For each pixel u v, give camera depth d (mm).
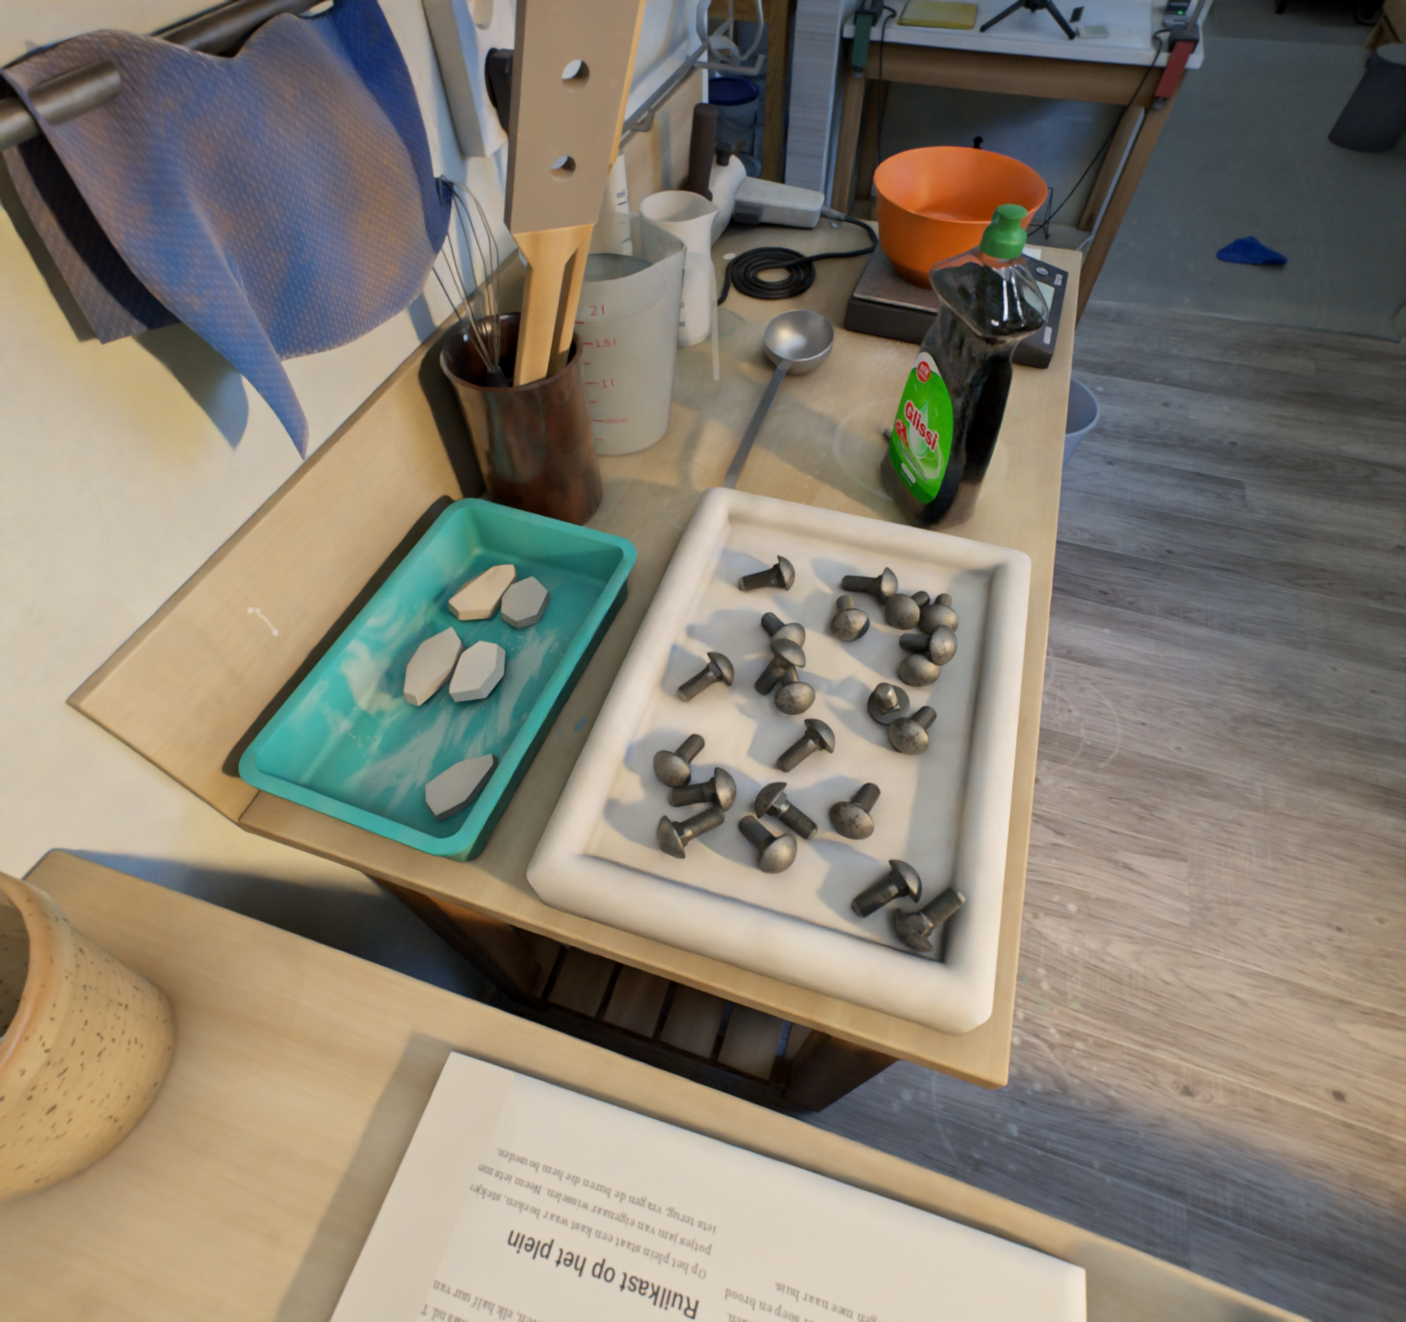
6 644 384
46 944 285
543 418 606
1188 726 1529
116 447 410
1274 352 2302
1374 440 2057
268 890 619
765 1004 479
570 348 633
